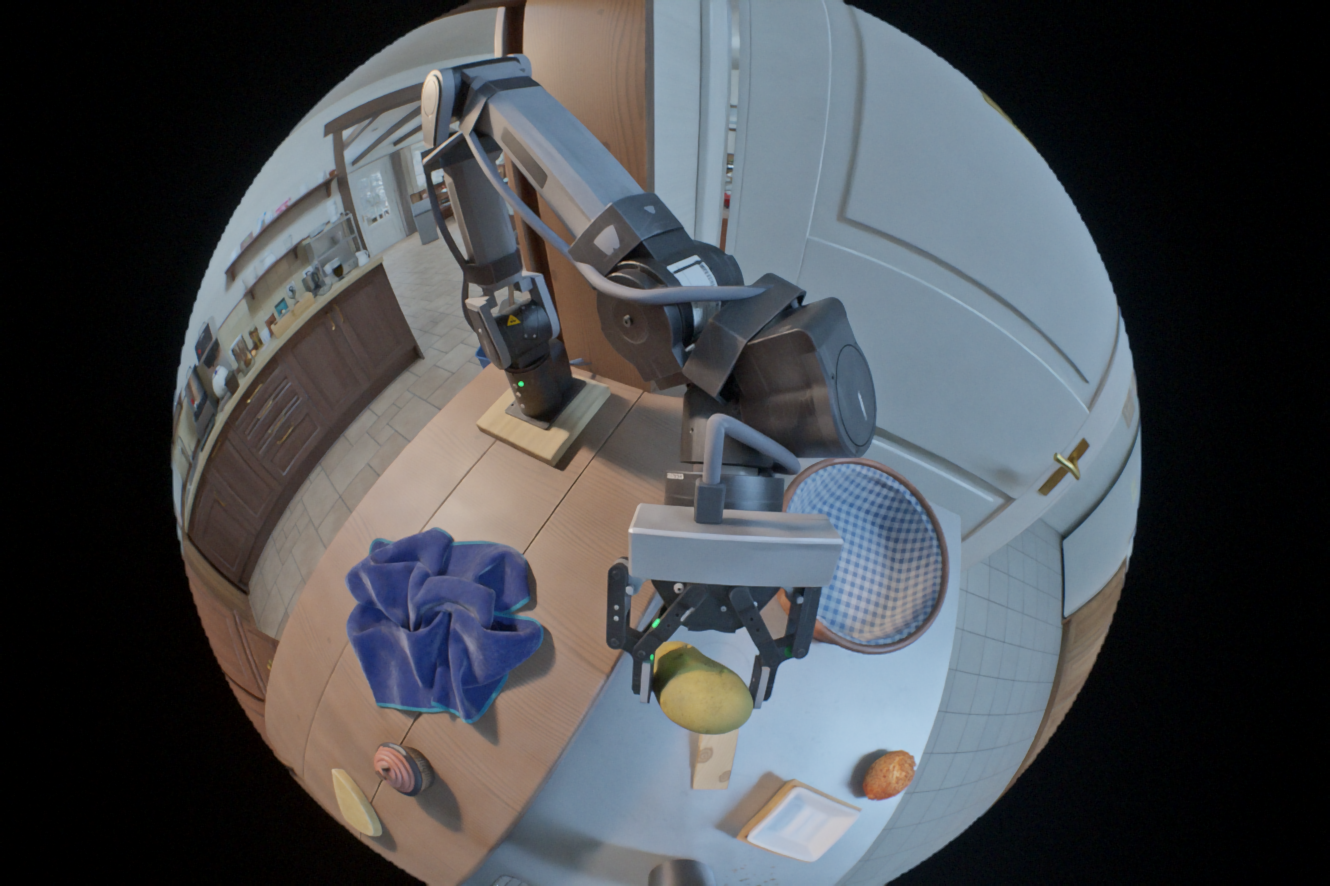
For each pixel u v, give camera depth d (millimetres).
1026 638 838
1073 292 154
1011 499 483
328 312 1273
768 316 146
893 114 195
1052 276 181
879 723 276
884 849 361
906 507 389
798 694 318
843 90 208
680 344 165
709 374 157
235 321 722
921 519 368
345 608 284
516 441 423
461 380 1979
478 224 245
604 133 234
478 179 217
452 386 1948
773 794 240
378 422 1778
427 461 425
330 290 1244
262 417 1012
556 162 138
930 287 354
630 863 180
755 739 289
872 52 114
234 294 605
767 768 264
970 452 486
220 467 685
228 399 742
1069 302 174
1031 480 411
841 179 323
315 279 1218
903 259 358
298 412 1286
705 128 302
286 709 145
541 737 235
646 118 210
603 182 149
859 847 145
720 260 168
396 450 1636
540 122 130
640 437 449
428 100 114
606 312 177
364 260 1377
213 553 547
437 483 403
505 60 115
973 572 1157
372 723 203
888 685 306
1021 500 453
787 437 152
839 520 446
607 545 359
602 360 494
